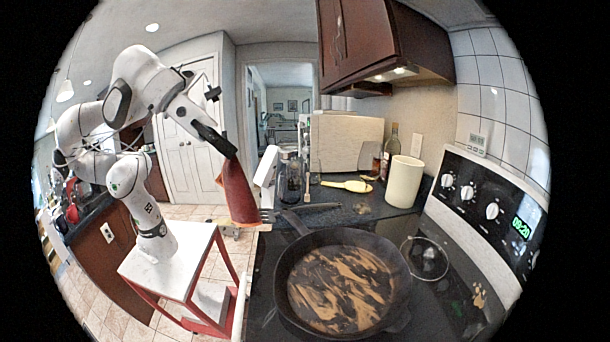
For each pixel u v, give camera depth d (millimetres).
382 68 354
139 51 138
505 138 135
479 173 220
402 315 138
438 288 180
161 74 186
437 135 458
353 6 370
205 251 512
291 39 1849
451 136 383
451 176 327
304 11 1093
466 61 196
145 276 322
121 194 260
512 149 111
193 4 651
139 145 2148
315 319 192
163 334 456
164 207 2066
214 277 1099
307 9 1050
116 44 516
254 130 3662
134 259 369
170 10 583
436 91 406
